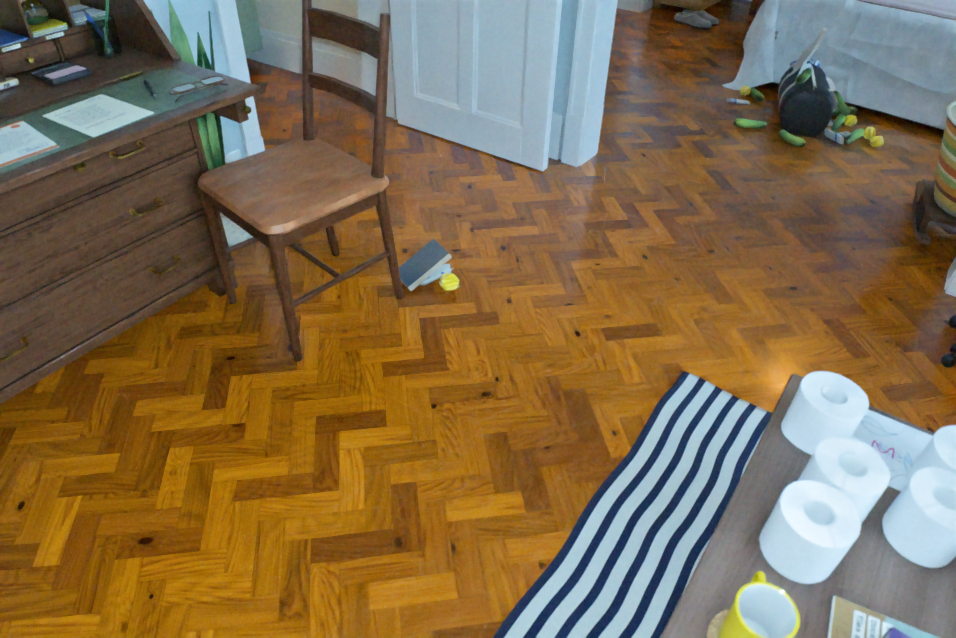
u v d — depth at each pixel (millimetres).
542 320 2046
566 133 2811
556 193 2682
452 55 2789
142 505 1491
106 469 1567
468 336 1980
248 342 1939
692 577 929
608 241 2408
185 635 1261
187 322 2005
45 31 1598
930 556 924
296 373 1842
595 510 1497
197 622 1282
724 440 1672
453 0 2639
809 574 906
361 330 1992
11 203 1454
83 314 1716
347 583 1359
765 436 1138
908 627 862
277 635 1268
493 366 1881
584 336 1991
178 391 1777
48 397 1746
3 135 1291
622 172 2843
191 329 1980
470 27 2649
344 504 1511
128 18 1675
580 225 2491
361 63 3412
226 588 1341
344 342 1948
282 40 3688
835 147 3123
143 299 1856
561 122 2812
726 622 821
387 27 1583
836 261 2342
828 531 876
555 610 1311
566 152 2862
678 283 2213
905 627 862
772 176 2856
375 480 1566
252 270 2224
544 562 1407
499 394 1796
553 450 1648
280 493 1530
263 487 1541
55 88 1500
